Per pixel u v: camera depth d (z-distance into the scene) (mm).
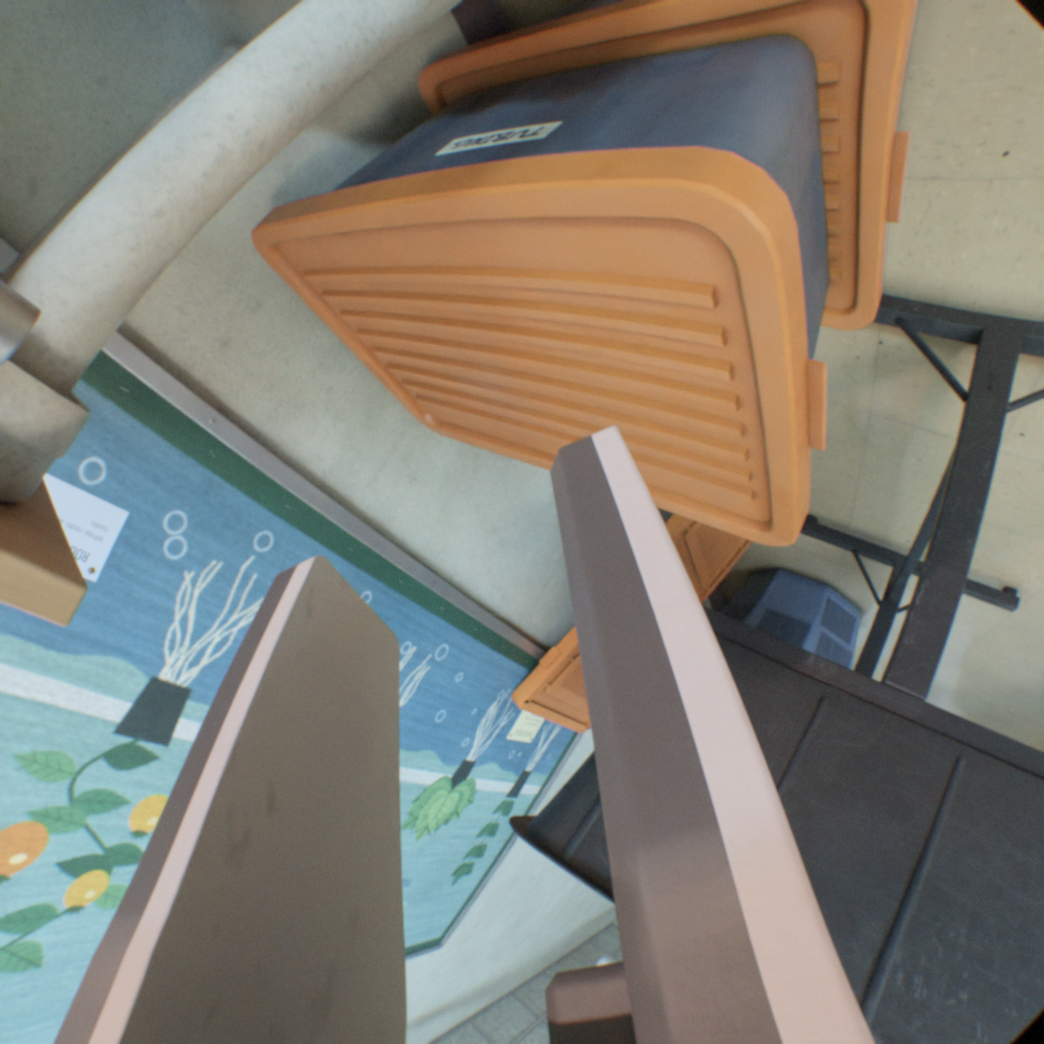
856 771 537
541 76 511
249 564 772
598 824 619
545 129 391
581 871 592
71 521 553
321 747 56
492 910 2112
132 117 465
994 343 686
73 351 152
